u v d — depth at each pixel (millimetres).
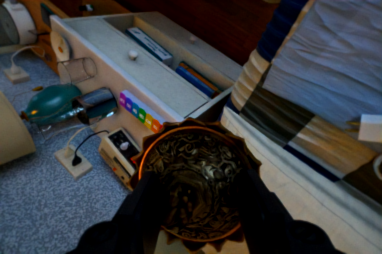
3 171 660
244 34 857
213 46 968
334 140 312
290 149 366
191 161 109
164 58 809
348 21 239
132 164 623
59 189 679
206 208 106
